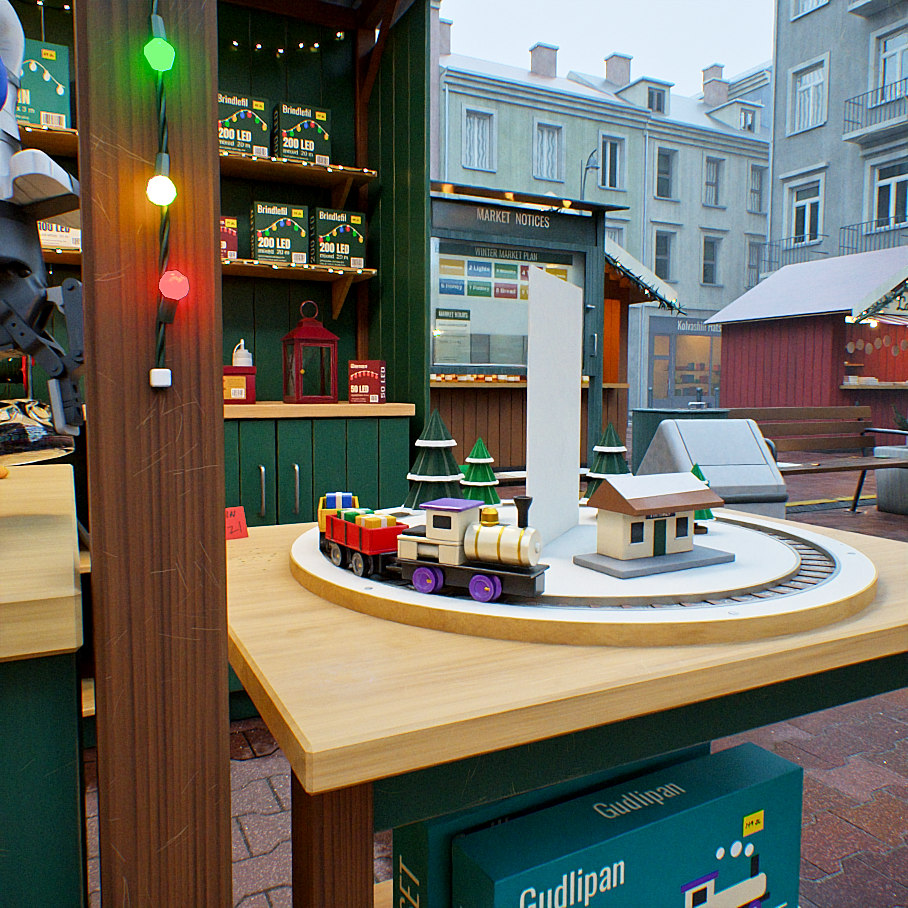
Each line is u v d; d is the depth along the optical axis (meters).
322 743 0.412
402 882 0.797
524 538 0.606
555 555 0.793
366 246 2.725
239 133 2.358
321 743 0.412
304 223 2.452
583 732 0.589
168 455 0.360
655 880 0.765
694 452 2.404
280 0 2.540
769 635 0.588
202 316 0.362
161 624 0.363
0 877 0.363
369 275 2.533
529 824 0.756
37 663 0.364
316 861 0.487
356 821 0.497
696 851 0.792
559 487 0.887
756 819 0.836
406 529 0.659
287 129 2.422
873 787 1.826
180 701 0.369
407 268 2.420
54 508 0.571
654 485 0.747
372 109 2.647
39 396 2.319
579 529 0.939
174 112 0.351
